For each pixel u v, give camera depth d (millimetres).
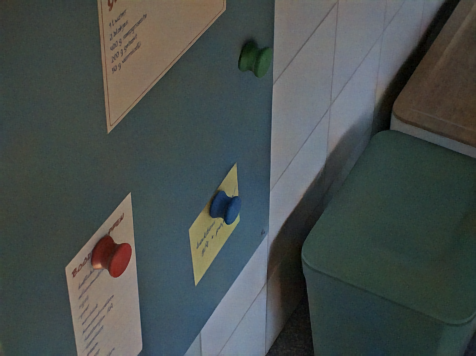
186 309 931
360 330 1117
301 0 939
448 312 1030
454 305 1033
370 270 1060
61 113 633
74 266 715
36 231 655
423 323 1050
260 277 1112
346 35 1086
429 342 1073
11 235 630
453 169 1147
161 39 713
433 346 1074
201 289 947
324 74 1067
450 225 1102
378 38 1192
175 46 735
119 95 688
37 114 610
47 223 663
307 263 1077
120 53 670
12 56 568
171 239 847
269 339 1223
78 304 740
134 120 719
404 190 1133
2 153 592
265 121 944
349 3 1059
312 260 1073
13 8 554
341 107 1158
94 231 724
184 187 834
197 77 785
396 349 1110
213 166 872
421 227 1100
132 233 778
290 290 1230
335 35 1055
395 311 1059
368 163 1155
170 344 926
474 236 1087
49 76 607
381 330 1098
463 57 1323
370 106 1261
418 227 1100
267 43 884
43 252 671
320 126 1115
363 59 1169
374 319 1090
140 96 714
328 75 1079
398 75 1326
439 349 1074
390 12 1198
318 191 1191
